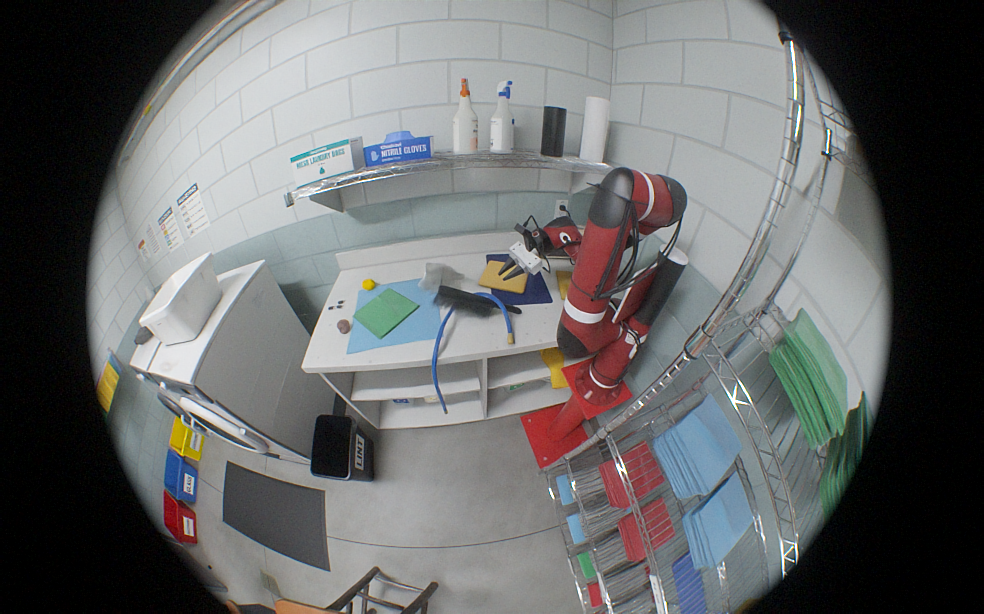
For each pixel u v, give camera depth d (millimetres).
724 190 397
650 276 478
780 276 255
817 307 144
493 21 466
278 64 325
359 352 719
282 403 742
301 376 956
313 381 1061
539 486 1064
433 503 975
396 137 651
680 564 248
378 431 1285
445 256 1171
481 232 1145
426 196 969
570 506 949
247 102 367
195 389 275
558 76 666
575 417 968
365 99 611
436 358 710
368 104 630
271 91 402
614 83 660
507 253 1198
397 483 1042
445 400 1384
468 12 421
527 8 418
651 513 466
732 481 235
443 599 491
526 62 616
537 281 1021
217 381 389
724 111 273
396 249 1088
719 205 432
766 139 184
